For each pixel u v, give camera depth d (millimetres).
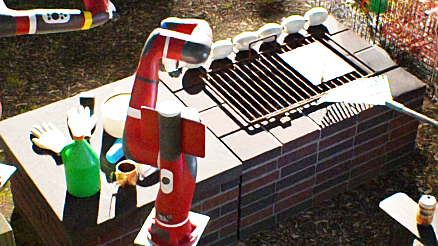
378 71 4360
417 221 3439
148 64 3263
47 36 5465
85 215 3526
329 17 4752
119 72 5175
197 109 4093
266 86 4558
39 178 3694
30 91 5013
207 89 4217
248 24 5616
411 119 4375
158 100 4135
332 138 4089
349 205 4323
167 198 3274
